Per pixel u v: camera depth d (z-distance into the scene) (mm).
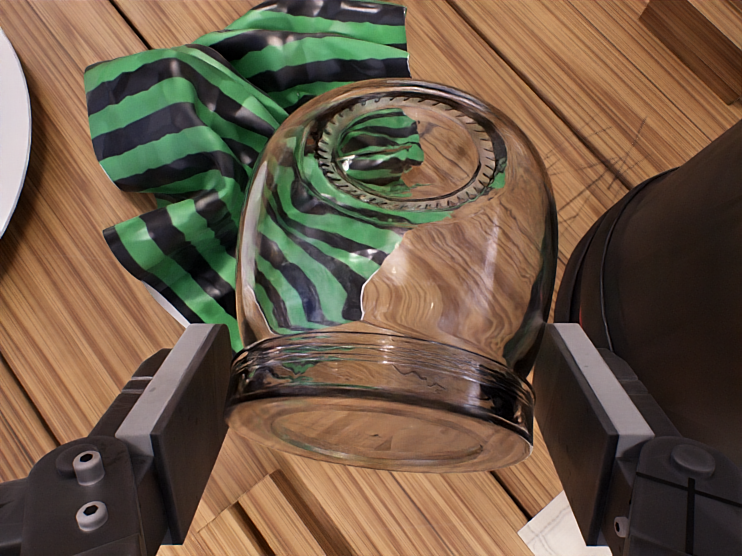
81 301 309
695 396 190
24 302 309
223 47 303
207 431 101
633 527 63
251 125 273
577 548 282
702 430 194
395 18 308
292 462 291
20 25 350
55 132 333
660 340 205
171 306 302
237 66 312
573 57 349
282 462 290
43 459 74
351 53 294
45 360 301
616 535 80
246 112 272
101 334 305
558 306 301
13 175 304
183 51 275
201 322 299
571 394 95
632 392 96
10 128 312
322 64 301
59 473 71
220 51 305
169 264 282
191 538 281
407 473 290
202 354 100
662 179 283
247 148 288
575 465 93
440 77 345
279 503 253
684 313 188
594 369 95
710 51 328
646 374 219
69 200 323
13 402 296
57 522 64
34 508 66
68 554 60
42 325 306
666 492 68
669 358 200
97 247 317
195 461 95
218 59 275
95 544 61
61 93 339
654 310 208
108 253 316
